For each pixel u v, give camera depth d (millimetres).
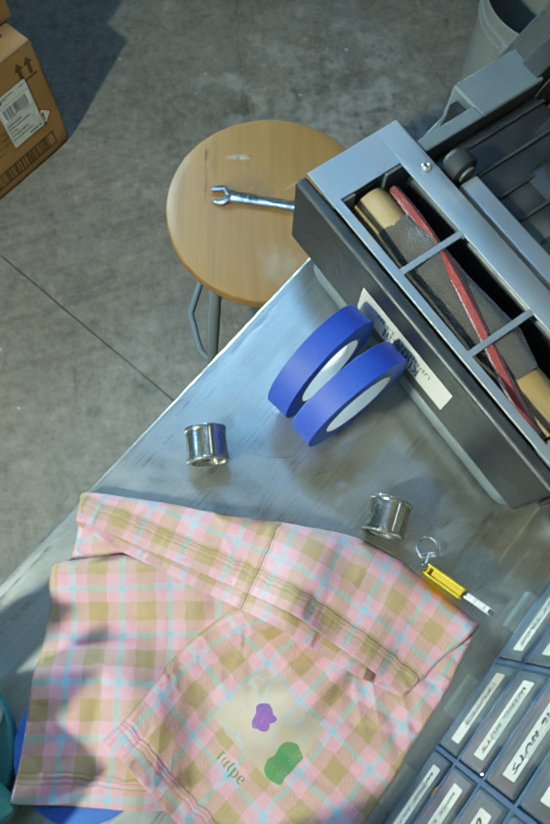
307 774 576
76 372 1611
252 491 649
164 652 598
